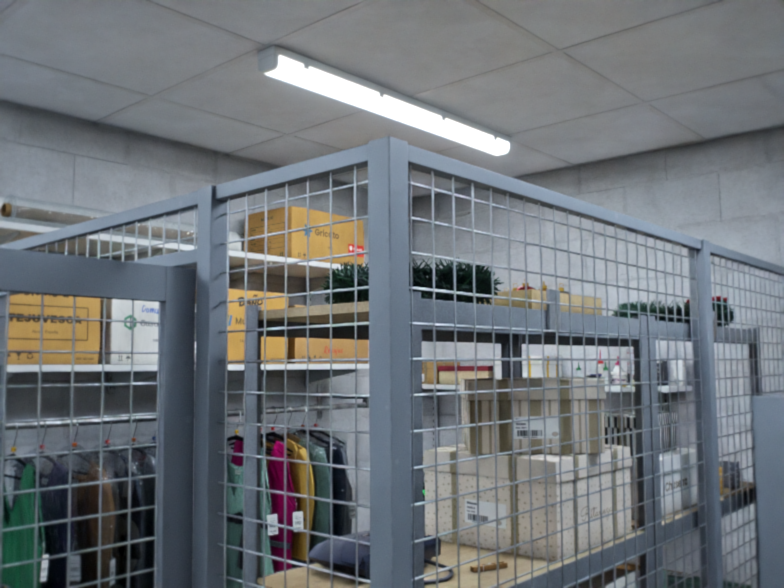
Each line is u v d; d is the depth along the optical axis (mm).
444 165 1133
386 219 1025
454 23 2044
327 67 2315
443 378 3675
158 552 1239
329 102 2654
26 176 2643
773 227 2941
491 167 3546
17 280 1083
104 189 2859
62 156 2746
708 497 1860
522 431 1541
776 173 2945
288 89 2525
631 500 1811
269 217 3175
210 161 3229
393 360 1008
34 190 2662
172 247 2648
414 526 1042
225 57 2257
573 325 1485
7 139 2602
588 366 3425
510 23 2044
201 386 1282
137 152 2974
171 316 1278
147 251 2701
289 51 2203
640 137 3086
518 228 3719
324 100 2633
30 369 2256
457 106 2707
